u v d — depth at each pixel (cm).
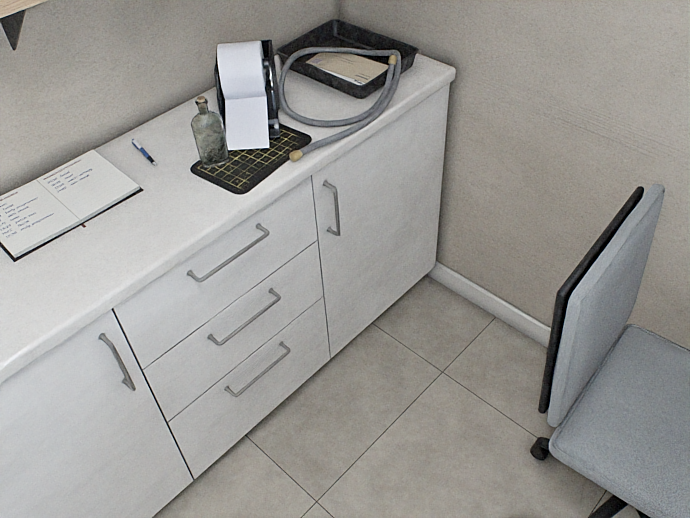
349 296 198.7
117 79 155.1
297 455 195.1
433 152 194.9
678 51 136.1
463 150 196.9
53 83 143.8
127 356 137.3
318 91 172.6
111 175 147.7
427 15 177.8
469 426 199.6
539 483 185.8
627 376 156.3
